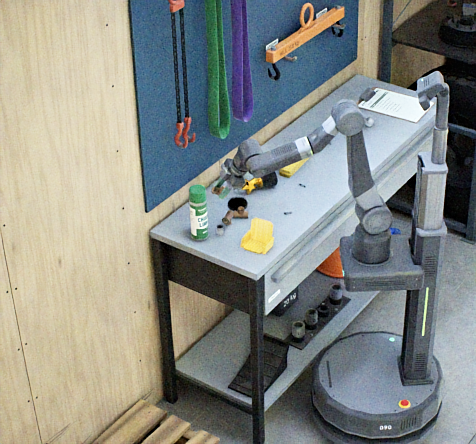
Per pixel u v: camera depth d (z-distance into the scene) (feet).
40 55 11.239
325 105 16.500
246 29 13.824
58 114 11.789
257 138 15.499
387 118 16.131
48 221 12.230
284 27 15.053
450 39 17.405
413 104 16.448
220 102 14.067
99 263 13.300
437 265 13.419
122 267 13.736
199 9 13.252
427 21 18.235
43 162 11.837
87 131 12.303
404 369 14.530
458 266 18.007
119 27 12.171
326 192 14.512
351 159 12.650
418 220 13.181
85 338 13.544
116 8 12.016
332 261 16.769
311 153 12.485
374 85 17.013
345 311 16.198
